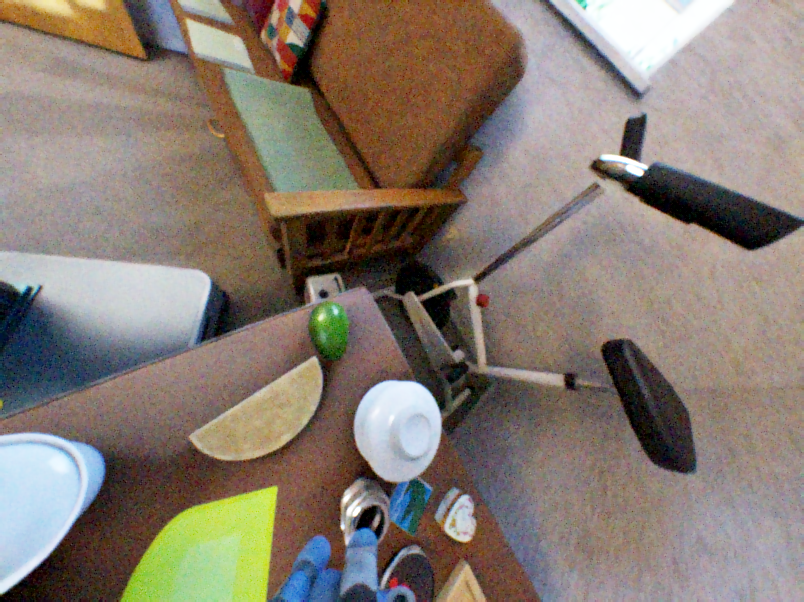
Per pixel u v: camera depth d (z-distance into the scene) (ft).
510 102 2.283
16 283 1.330
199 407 0.657
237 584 0.539
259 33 3.068
